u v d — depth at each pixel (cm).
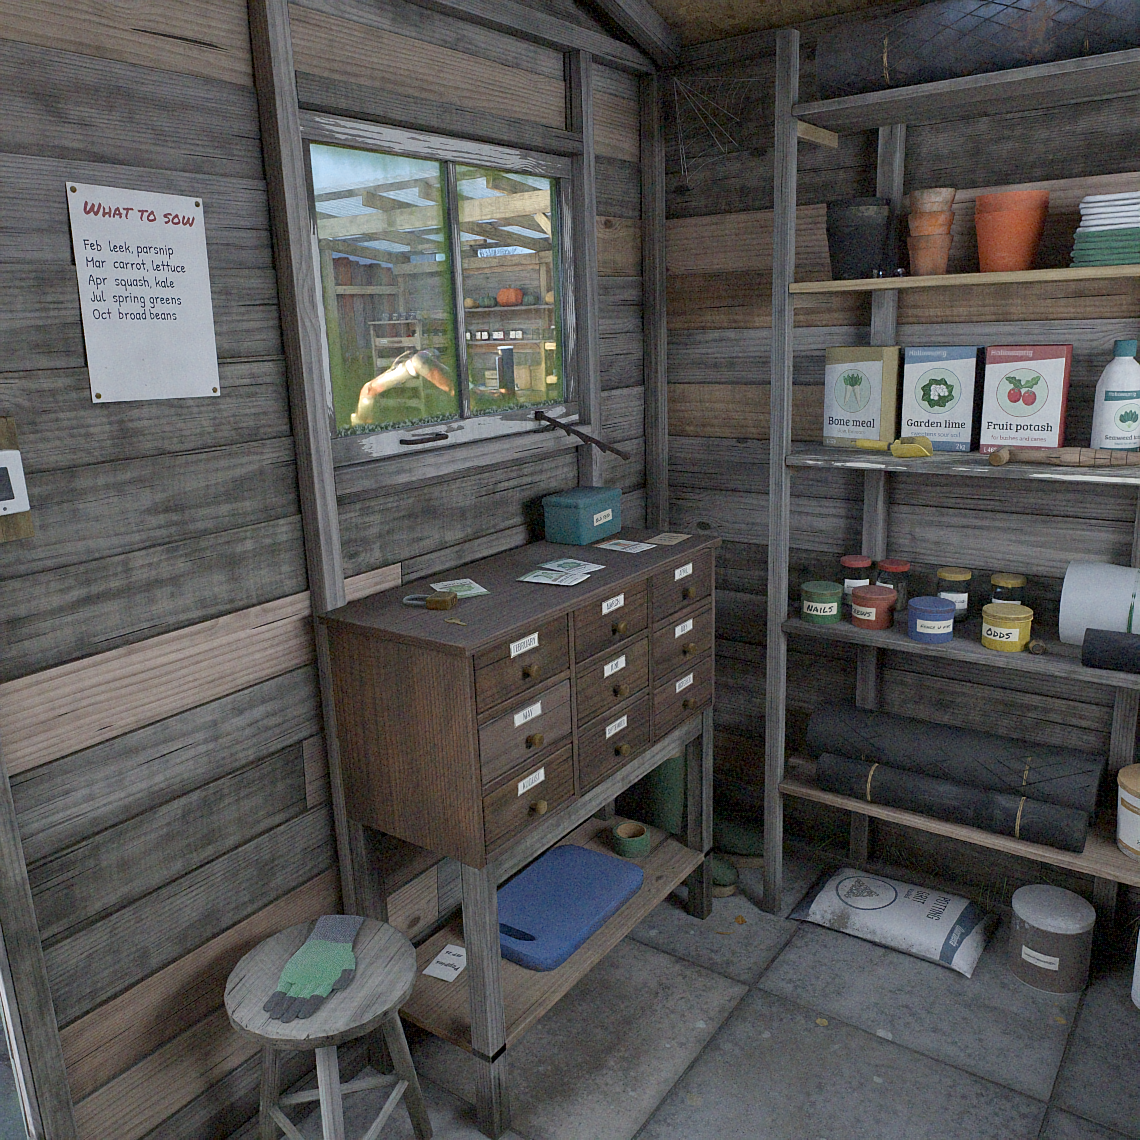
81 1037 149.2
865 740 226.8
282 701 173.1
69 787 143.1
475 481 208.0
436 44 185.1
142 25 138.8
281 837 176.4
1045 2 169.9
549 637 170.4
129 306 141.5
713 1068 191.7
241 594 163.9
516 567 197.6
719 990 213.6
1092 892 224.1
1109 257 169.2
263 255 159.7
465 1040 175.7
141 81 139.2
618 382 249.5
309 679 177.4
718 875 246.1
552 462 229.5
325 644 175.6
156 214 143.2
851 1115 179.3
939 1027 200.2
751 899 246.3
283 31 151.9
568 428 216.0
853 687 247.8
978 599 224.6
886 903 232.4
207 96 147.8
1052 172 197.4
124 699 148.7
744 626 262.6
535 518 227.9
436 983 191.1
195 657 157.7
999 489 216.7
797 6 211.9
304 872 182.7
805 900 241.0
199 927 164.9
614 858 226.5
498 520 216.7
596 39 216.7
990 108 193.8
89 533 141.3
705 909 238.1
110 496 142.9
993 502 218.2
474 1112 183.3
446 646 153.2
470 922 166.8
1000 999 207.6
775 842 234.3
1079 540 209.2
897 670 239.5
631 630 192.8
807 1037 198.9
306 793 180.7
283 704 173.4
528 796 170.9
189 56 145.2
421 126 179.8
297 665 175.6
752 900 245.9
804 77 221.0
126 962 154.4
